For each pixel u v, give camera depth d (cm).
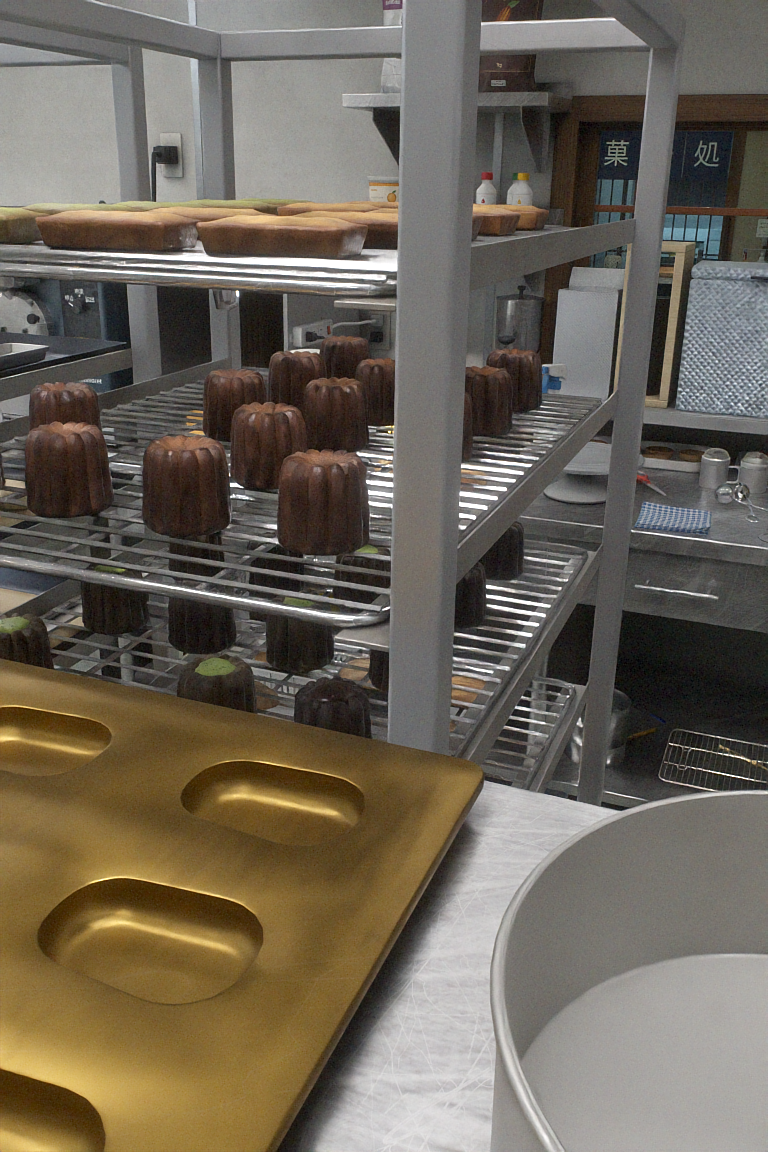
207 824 36.0
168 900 33.1
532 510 228.3
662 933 32.0
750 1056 29.0
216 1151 23.9
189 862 34.0
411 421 43.8
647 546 216.5
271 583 91.0
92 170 319.3
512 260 57.3
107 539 285.9
